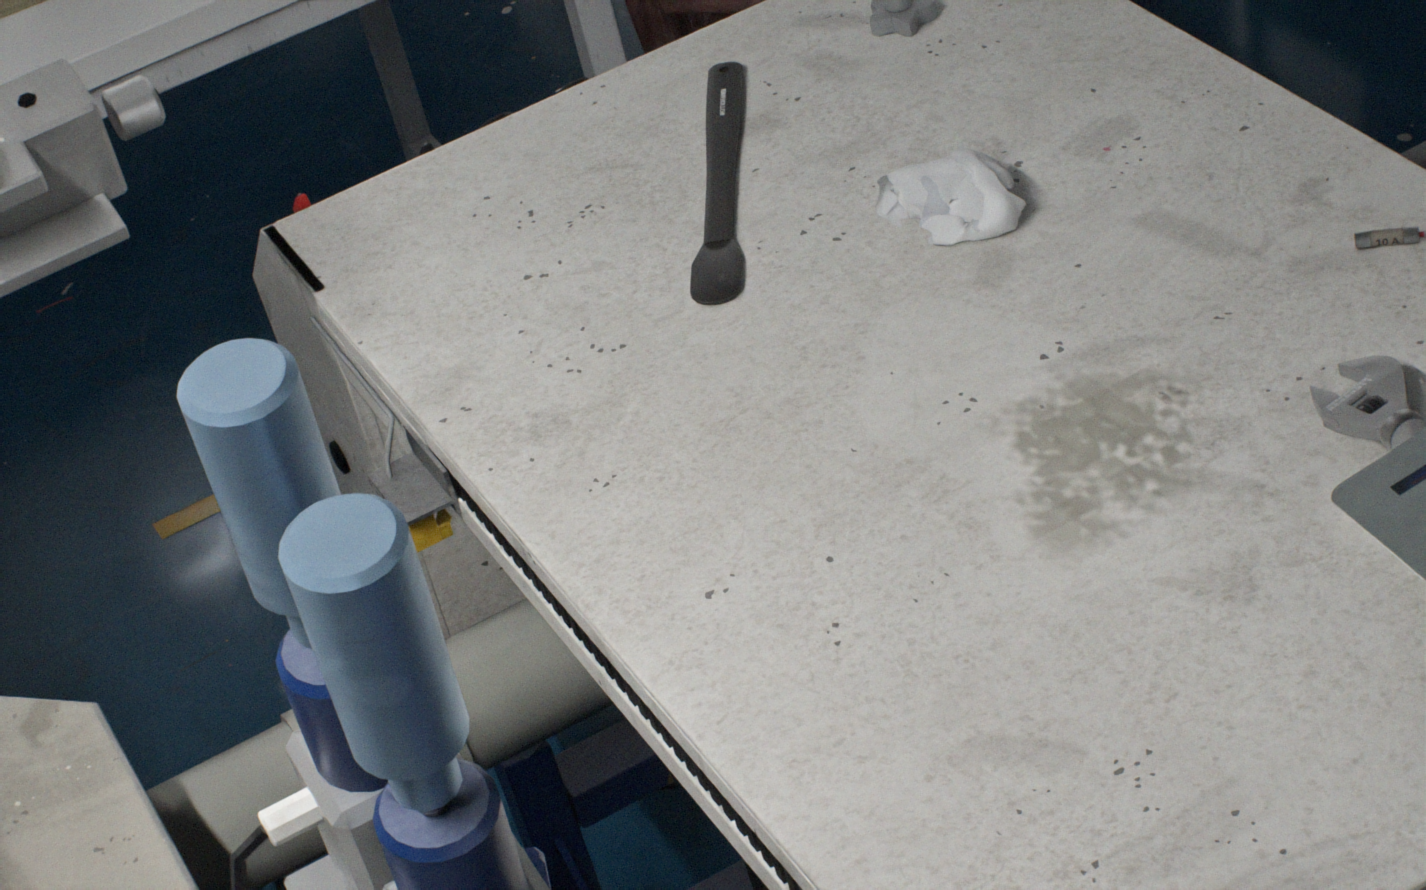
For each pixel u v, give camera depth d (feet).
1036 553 4.563
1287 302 4.980
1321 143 5.383
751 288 5.393
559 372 5.298
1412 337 4.817
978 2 6.143
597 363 5.295
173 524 10.695
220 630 10.084
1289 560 4.413
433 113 12.983
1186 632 4.329
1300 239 5.132
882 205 5.496
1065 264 5.230
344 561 2.390
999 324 5.116
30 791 5.222
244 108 13.459
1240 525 4.509
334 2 7.728
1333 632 4.255
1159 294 5.085
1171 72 5.722
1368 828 3.910
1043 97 5.747
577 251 5.643
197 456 11.049
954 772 4.188
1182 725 4.163
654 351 5.287
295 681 2.864
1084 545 4.553
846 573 4.627
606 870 8.653
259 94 13.547
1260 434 4.689
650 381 5.208
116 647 10.134
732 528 4.791
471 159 6.053
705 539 4.783
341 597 2.383
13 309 12.349
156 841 5.030
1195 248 5.181
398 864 2.712
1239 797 4.016
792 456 4.923
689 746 4.415
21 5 7.774
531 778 7.129
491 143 6.092
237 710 9.686
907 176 5.411
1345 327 4.882
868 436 4.923
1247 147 5.427
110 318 12.091
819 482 4.844
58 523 10.877
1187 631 4.330
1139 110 5.625
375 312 5.621
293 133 13.130
